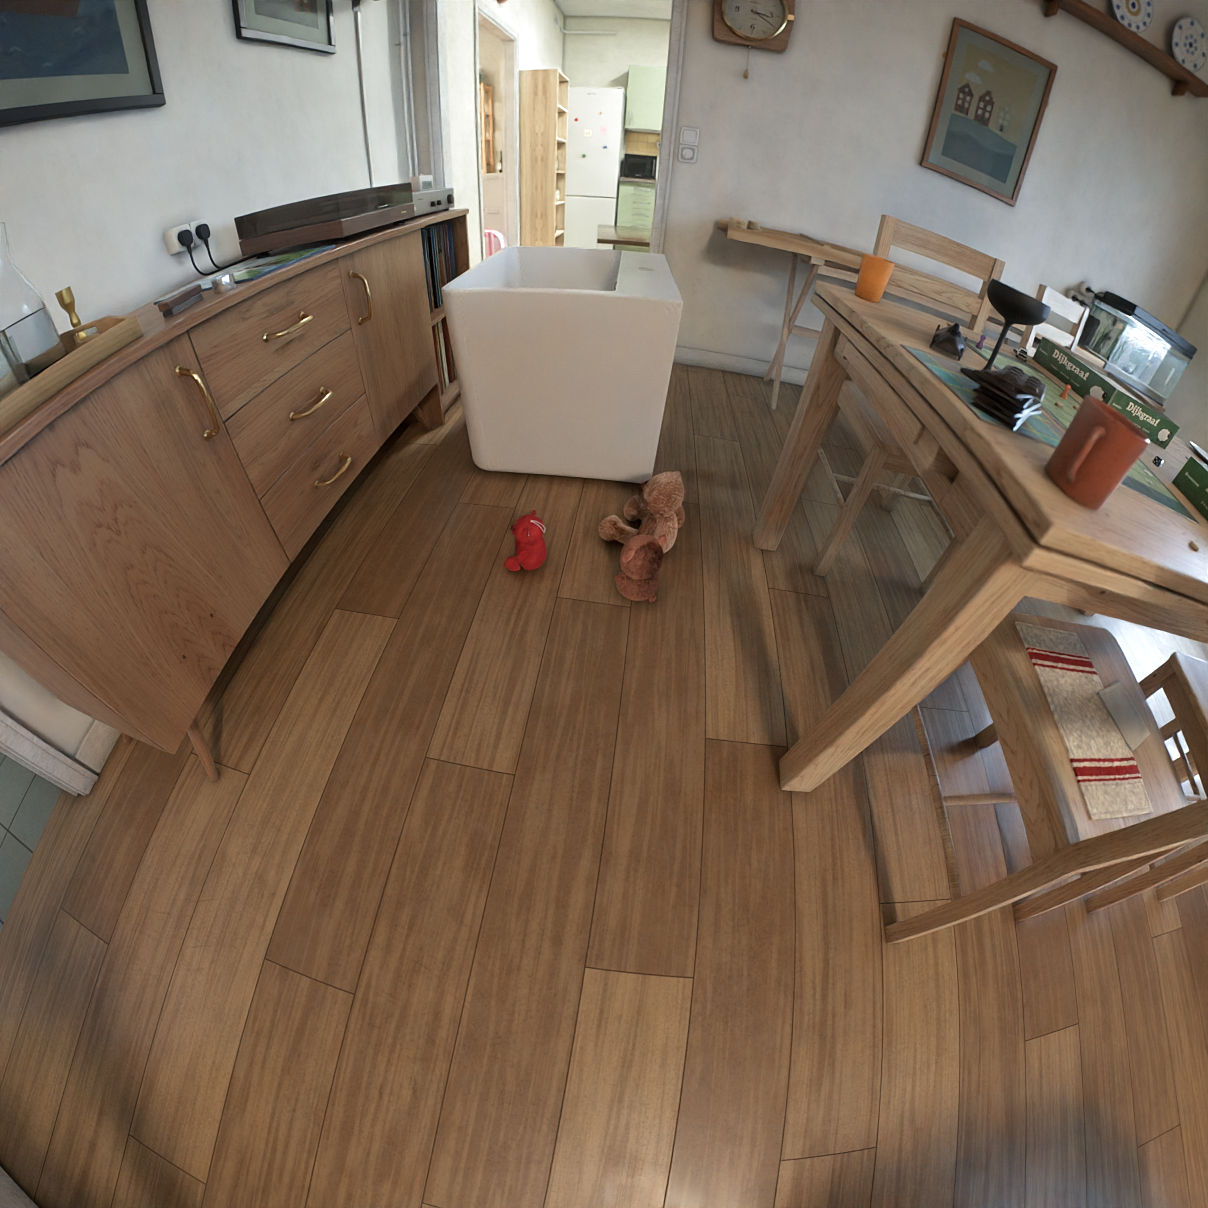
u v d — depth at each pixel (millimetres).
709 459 1666
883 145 1247
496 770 910
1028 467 348
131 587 561
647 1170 449
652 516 1215
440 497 1464
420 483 1513
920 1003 590
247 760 878
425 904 735
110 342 442
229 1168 363
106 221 543
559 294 1000
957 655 496
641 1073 562
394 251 1085
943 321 807
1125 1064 375
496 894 756
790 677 1070
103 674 517
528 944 702
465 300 1026
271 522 890
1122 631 1206
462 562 1278
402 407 1378
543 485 1515
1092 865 326
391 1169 426
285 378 830
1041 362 747
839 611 1210
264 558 886
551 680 1050
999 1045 498
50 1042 398
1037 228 1237
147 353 487
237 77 636
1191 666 544
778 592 1246
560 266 1536
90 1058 411
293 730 934
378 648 1086
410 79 1263
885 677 589
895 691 573
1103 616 1253
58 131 339
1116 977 509
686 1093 536
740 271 1872
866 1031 574
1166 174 717
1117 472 271
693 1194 415
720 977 664
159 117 519
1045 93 763
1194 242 841
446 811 850
